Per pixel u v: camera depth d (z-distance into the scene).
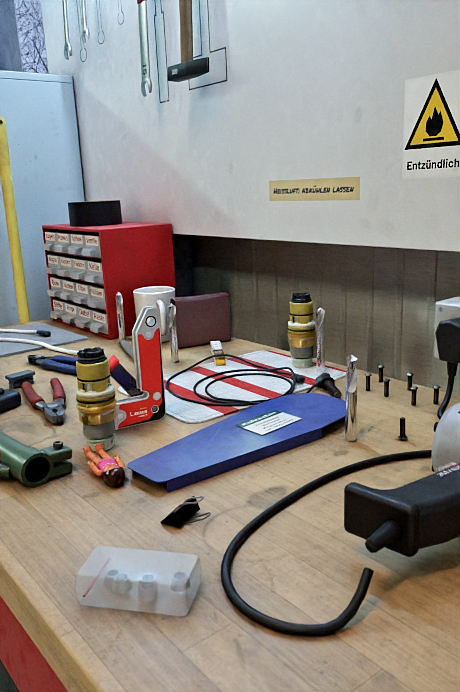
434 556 0.488
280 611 0.433
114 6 1.287
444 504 0.452
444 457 0.559
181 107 1.174
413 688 0.365
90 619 0.434
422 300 1.032
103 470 0.636
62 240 1.312
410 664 0.382
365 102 0.849
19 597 0.478
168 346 1.155
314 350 1.254
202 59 1.029
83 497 0.604
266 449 0.669
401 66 0.796
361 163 0.872
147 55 1.161
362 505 0.466
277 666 0.385
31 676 0.572
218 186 1.131
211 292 1.493
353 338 1.166
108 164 1.430
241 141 1.060
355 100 0.861
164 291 1.226
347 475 0.625
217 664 0.389
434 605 0.433
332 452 0.678
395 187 0.836
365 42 0.832
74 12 1.420
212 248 1.457
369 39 0.826
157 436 0.742
